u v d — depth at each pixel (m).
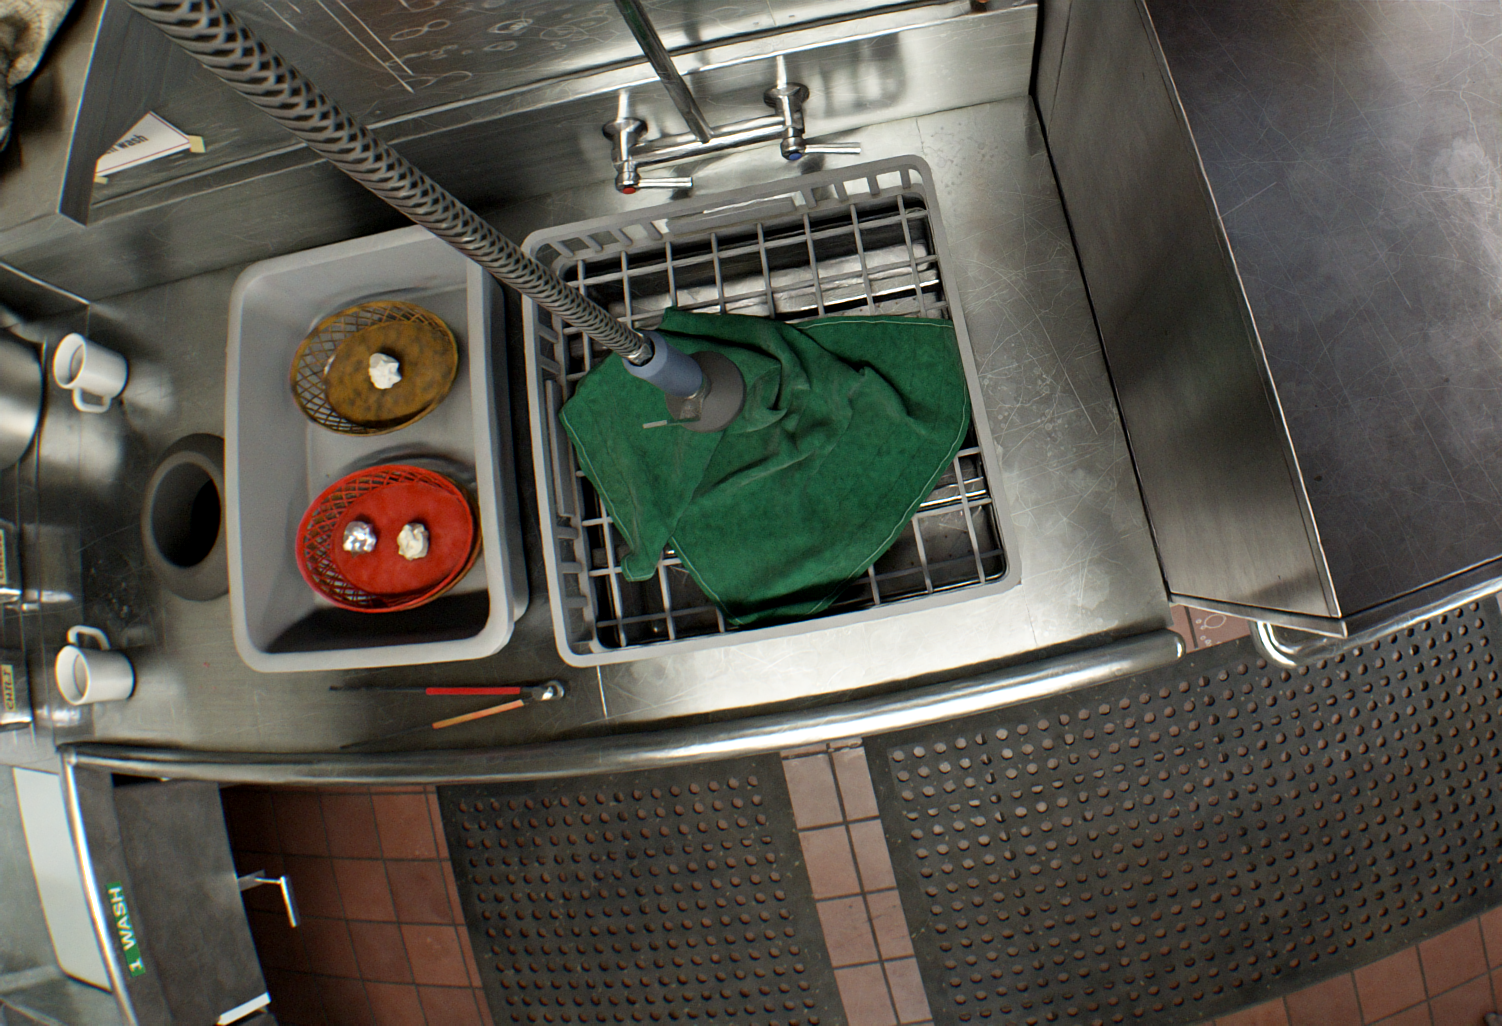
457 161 0.996
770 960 1.424
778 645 0.928
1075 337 1.076
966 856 1.530
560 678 0.897
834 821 1.558
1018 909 1.489
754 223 1.102
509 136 0.979
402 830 1.469
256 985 0.879
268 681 0.856
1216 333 0.645
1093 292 1.074
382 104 0.901
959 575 1.106
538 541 0.956
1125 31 0.721
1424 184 0.612
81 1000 0.649
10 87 0.440
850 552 0.948
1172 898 1.500
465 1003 1.322
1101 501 1.002
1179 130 0.640
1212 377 0.673
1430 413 0.549
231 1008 0.796
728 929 1.445
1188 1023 1.398
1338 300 0.578
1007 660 0.931
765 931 1.458
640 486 0.952
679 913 1.451
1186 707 1.666
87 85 0.455
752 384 0.994
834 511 0.975
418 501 0.938
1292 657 0.756
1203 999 1.410
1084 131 0.947
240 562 0.800
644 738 0.841
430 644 0.789
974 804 1.582
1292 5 0.666
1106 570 0.972
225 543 0.893
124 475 0.935
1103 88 0.830
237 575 0.792
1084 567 0.973
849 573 0.947
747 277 1.249
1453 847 1.526
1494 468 0.535
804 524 0.959
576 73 0.953
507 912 1.415
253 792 1.451
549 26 0.869
